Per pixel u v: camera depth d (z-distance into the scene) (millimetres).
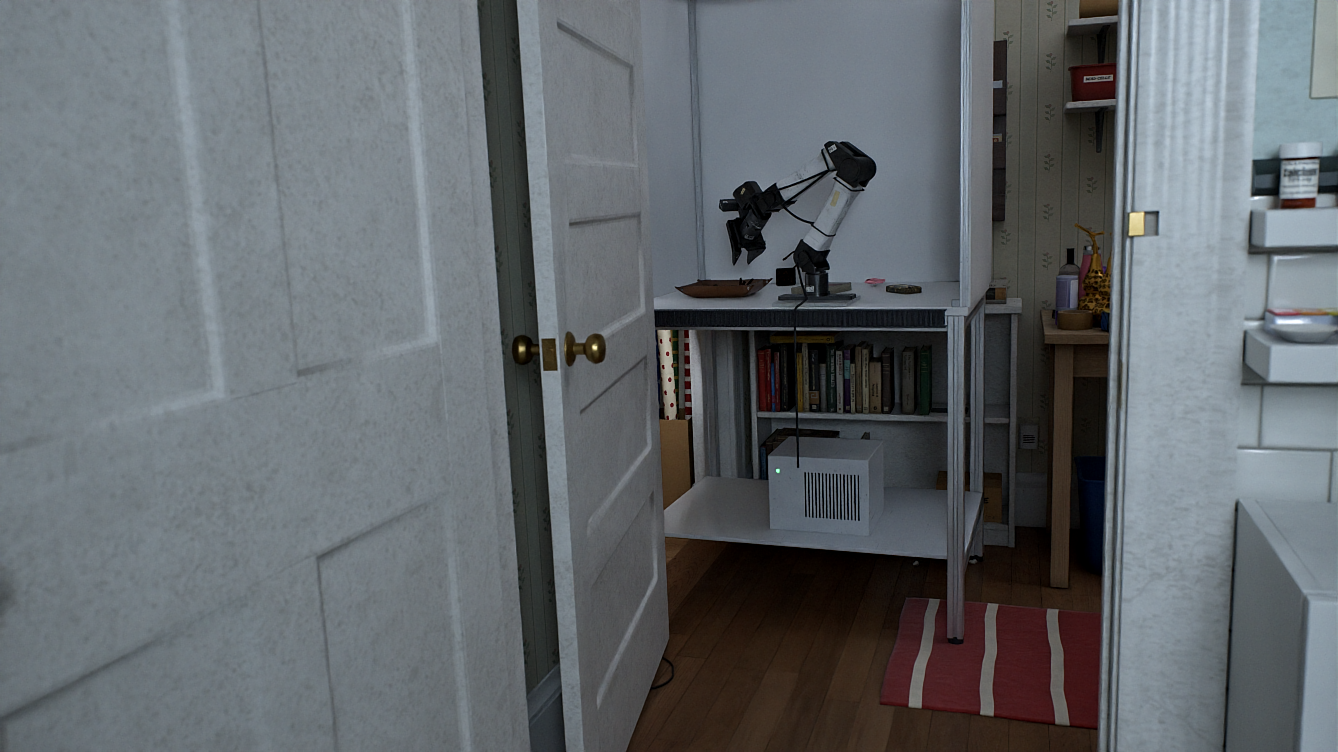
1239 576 1235
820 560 3377
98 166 927
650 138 3077
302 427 1169
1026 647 2671
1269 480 1249
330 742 1225
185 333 1023
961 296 2539
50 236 884
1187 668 1305
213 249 1041
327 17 1212
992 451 3600
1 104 841
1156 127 1209
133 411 964
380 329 1318
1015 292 3514
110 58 936
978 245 2711
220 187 1048
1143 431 1272
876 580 3184
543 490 2196
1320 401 1217
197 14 1016
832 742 2263
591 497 2020
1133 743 1341
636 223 2497
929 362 3447
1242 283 1209
